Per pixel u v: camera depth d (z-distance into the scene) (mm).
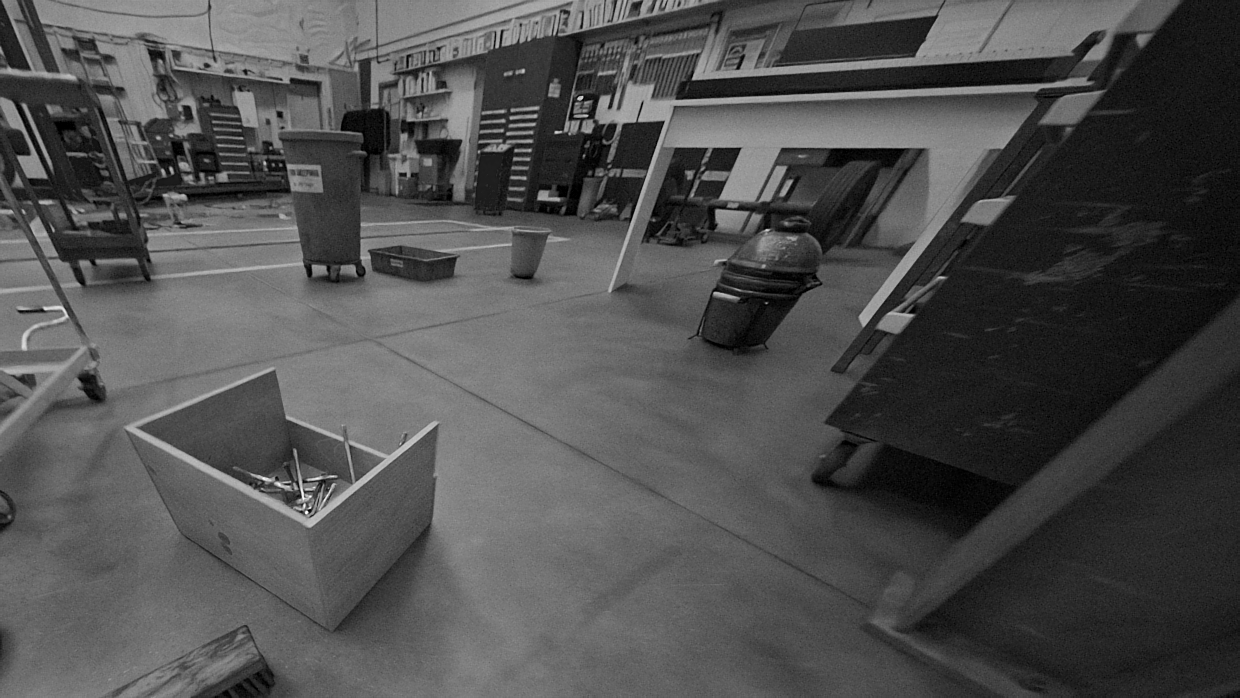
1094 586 556
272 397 892
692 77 2014
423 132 9362
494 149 6290
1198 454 467
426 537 847
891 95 1655
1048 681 590
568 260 3538
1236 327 421
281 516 520
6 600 702
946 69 1564
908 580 763
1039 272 653
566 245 4255
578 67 6512
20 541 810
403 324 1986
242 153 9279
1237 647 476
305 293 2411
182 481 652
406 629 678
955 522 928
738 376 1575
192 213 5830
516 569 786
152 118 8643
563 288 2685
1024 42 3673
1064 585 576
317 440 934
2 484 948
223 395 785
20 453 1048
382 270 2948
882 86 1670
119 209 5853
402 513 722
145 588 729
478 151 7728
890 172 4512
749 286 1627
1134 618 541
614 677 622
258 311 2096
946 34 3944
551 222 6125
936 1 3930
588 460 1089
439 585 751
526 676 620
